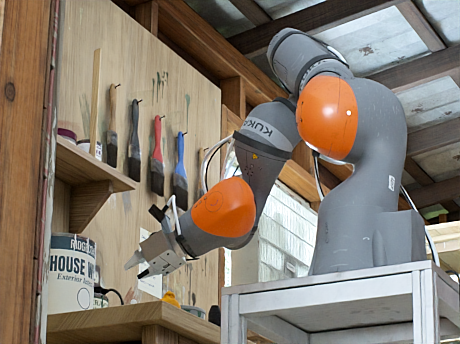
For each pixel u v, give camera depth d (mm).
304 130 2511
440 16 4435
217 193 2812
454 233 5021
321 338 2635
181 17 3927
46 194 1349
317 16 4212
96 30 3428
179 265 2915
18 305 1273
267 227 4042
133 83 3575
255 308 2331
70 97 3263
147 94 3641
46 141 1366
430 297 2163
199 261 3794
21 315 1275
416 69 4652
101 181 3161
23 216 1303
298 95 2774
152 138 3633
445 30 4536
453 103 5143
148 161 3594
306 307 2290
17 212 1294
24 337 1275
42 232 1334
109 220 3357
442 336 2505
